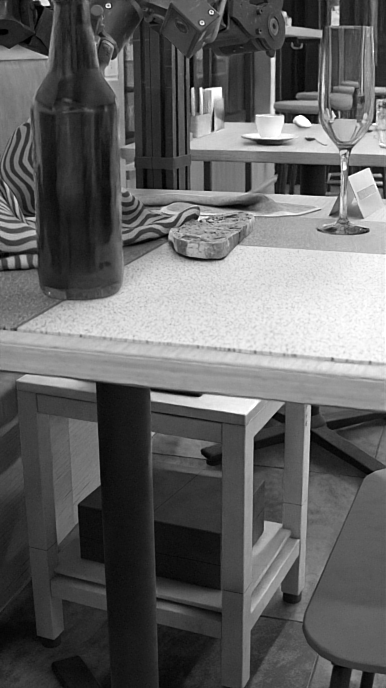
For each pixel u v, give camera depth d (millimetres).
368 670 771
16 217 919
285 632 1556
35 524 1448
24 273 827
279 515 1957
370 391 570
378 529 989
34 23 1330
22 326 669
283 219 1070
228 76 5531
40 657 1493
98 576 1459
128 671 1106
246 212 1019
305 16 6268
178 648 1517
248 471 1284
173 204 1118
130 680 1109
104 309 710
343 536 976
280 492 2059
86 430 1820
